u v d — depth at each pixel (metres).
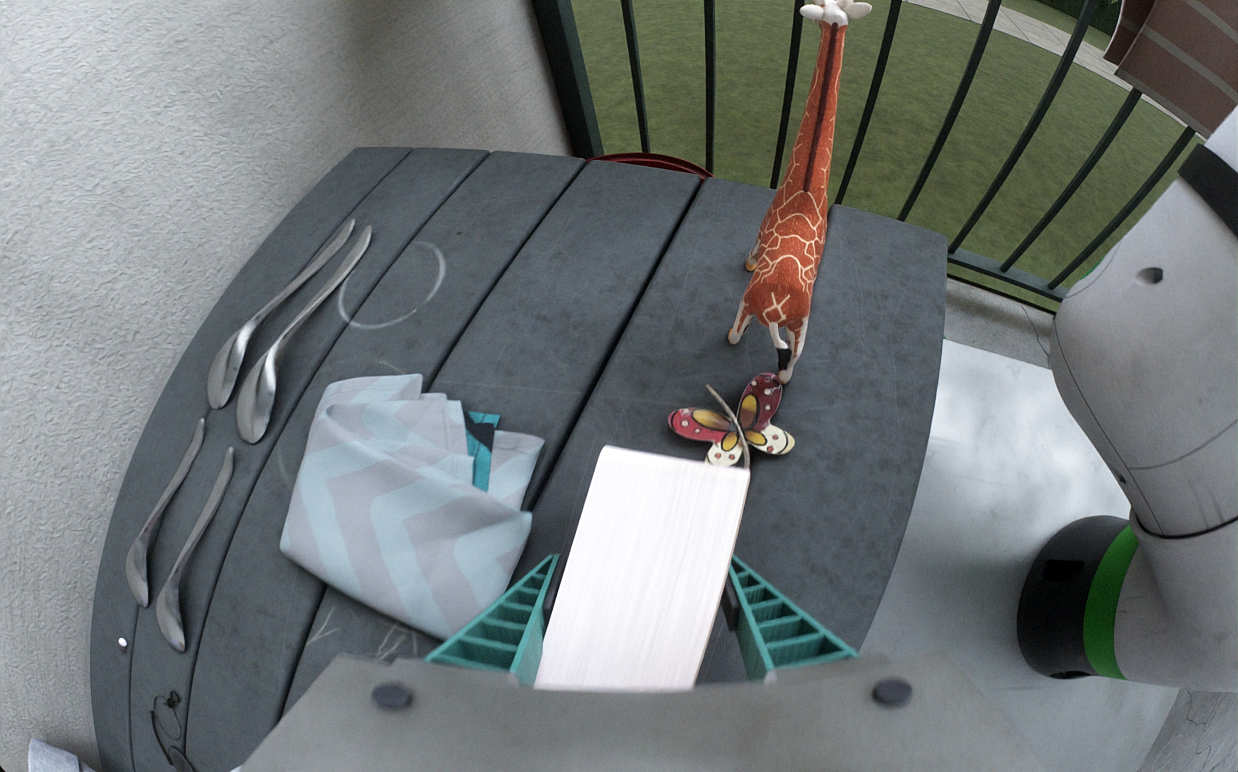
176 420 0.232
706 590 0.109
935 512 0.277
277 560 0.186
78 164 0.145
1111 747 0.129
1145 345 0.105
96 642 0.147
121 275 0.220
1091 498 0.257
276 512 0.198
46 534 0.158
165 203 0.237
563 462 0.200
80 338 0.196
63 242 0.159
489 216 0.274
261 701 0.146
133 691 0.132
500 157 0.303
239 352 0.234
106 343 0.221
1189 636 0.078
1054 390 0.303
